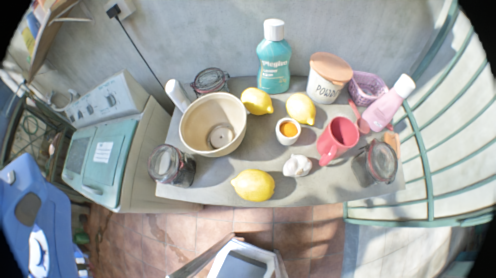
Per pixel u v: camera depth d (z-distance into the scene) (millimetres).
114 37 284
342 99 426
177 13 277
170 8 257
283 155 380
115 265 857
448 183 141
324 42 350
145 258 914
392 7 137
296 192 340
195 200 361
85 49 265
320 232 890
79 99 393
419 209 267
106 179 349
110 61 374
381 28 224
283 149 386
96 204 1173
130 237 1002
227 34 363
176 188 380
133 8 211
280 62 342
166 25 307
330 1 218
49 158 580
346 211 878
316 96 410
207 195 363
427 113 254
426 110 257
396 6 125
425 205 238
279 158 378
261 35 364
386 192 291
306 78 477
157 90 588
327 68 326
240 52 428
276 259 679
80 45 234
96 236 998
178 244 967
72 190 1003
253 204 342
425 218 219
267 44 302
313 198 327
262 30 347
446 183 151
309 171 355
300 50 398
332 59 341
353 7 208
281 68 363
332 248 819
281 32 268
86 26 182
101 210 1136
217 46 404
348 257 752
